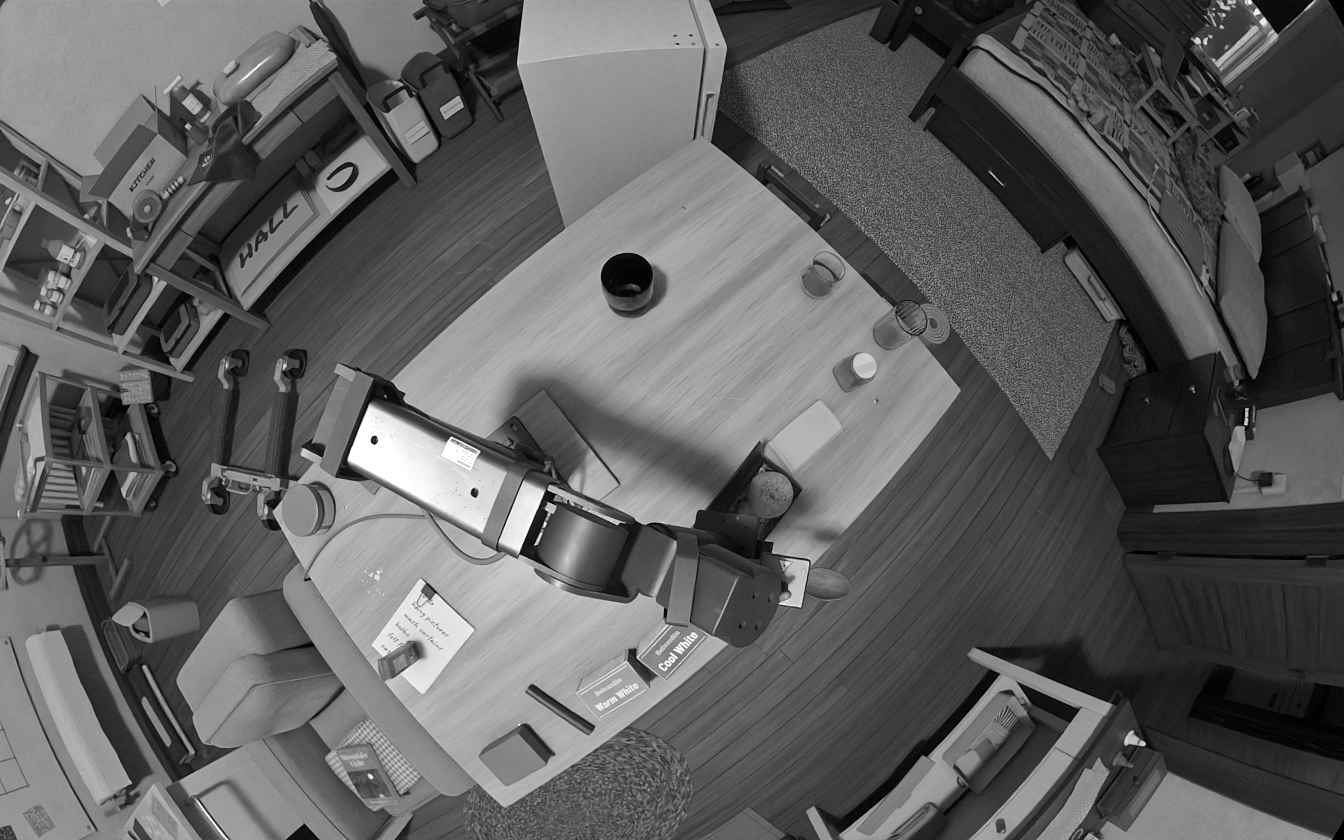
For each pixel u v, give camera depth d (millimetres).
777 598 312
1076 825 547
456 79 1604
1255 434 809
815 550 720
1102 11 1342
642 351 773
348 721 941
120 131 691
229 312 1332
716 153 840
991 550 1422
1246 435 814
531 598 710
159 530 1428
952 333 1554
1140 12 1103
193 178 880
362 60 1367
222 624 669
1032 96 1144
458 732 669
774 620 1401
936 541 1433
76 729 648
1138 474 1281
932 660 1362
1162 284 1110
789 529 726
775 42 1807
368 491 737
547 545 294
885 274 1589
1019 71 1104
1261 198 984
